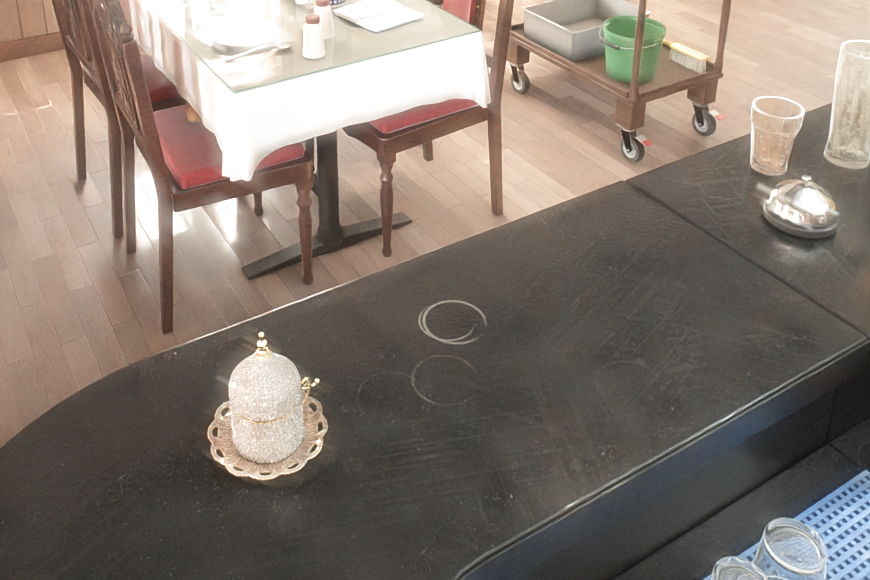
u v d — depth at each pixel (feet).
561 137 11.396
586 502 2.502
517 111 12.060
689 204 3.814
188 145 8.326
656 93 10.586
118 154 9.303
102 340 8.165
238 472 2.554
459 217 9.830
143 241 9.535
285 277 8.941
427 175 10.629
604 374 2.932
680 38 14.194
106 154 11.218
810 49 13.717
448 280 3.384
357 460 2.638
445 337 3.103
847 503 3.042
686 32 14.409
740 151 4.204
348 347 3.068
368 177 10.614
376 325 3.165
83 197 10.334
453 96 8.383
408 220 9.693
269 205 10.113
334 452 2.666
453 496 2.520
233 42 8.103
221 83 7.490
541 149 11.131
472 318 3.189
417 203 10.096
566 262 3.470
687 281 3.352
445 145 11.265
